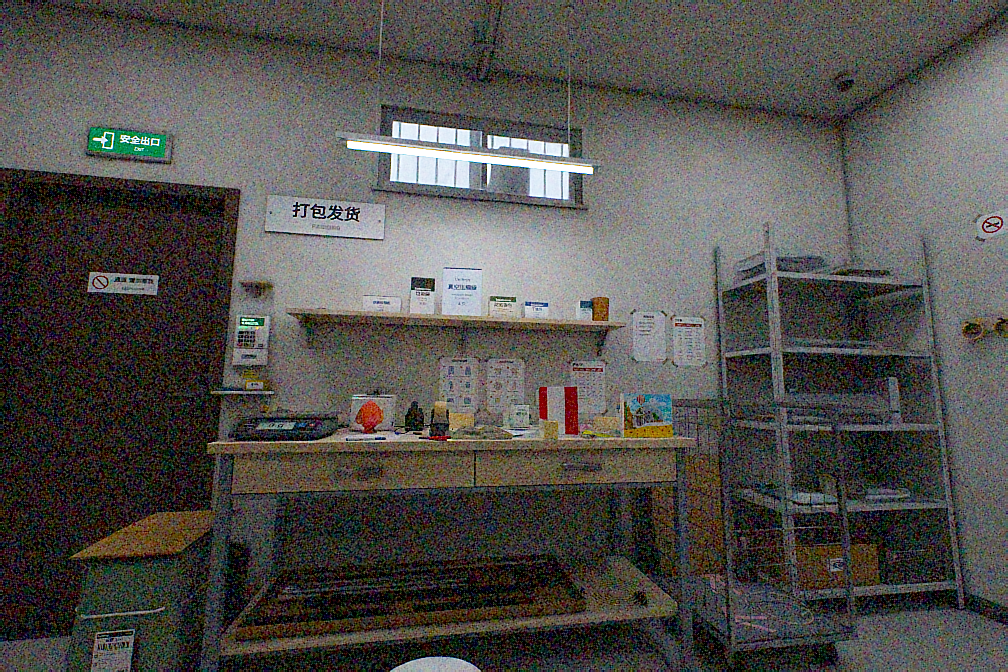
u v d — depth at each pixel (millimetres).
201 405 2207
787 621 1832
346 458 1568
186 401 2197
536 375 2468
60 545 2031
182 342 2222
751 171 2901
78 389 2120
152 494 2120
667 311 2665
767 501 2287
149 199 2250
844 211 2999
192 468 2167
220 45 2371
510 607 1687
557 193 2705
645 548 2462
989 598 2201
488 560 2166
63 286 2158
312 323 2280
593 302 2420
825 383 2806
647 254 2687
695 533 2344
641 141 2776
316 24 2327
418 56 2537
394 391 2317
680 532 1760
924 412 2506
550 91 2701
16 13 2209
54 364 2115
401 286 2391
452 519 2292
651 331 2629
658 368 2609
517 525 2349
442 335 2399
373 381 2304
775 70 2621
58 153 2166
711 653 1850
